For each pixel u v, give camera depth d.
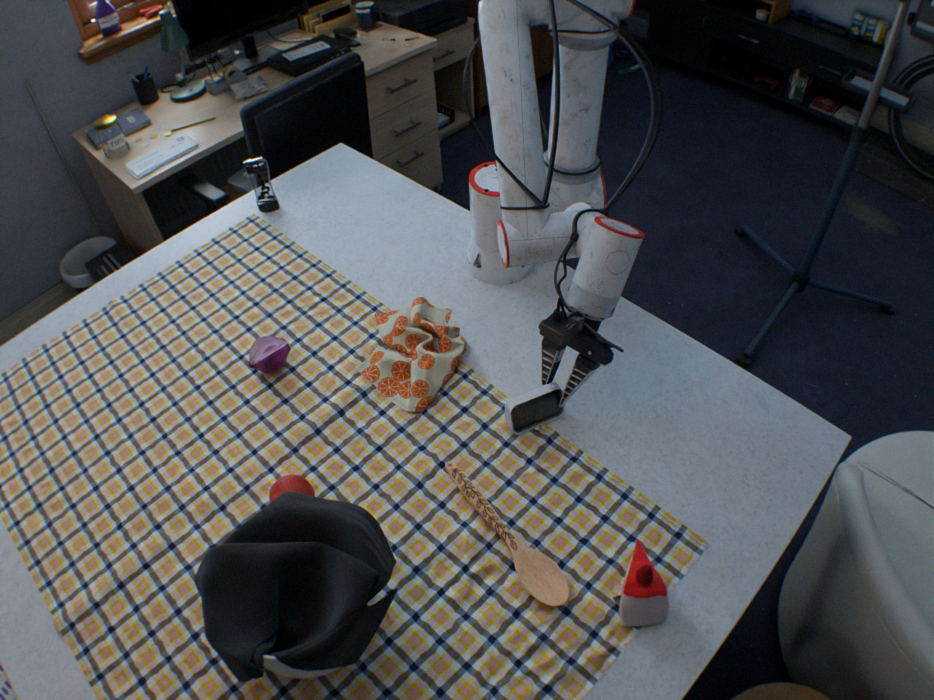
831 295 2.389
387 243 1.402
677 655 0.812
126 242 2.579
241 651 0.679
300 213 1.494
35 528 0.965
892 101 1.699
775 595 1.636
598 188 1.191
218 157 2.603
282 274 1.351
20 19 1.782
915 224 2.687
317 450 1.056
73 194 2.283
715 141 3.153
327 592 0.778
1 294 2.243
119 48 2.101
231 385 1.155
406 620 0.865
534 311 1.247
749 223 2.697
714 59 3.499
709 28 3.307
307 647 0.694
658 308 2.373
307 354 1.197
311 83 1.672
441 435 1.067
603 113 3.358
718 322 2.314
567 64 0.980
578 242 0.969
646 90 3.538
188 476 1.029
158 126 2.017
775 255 2.419
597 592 0.877
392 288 1.306
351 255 1.381
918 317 2.294
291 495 0.858
